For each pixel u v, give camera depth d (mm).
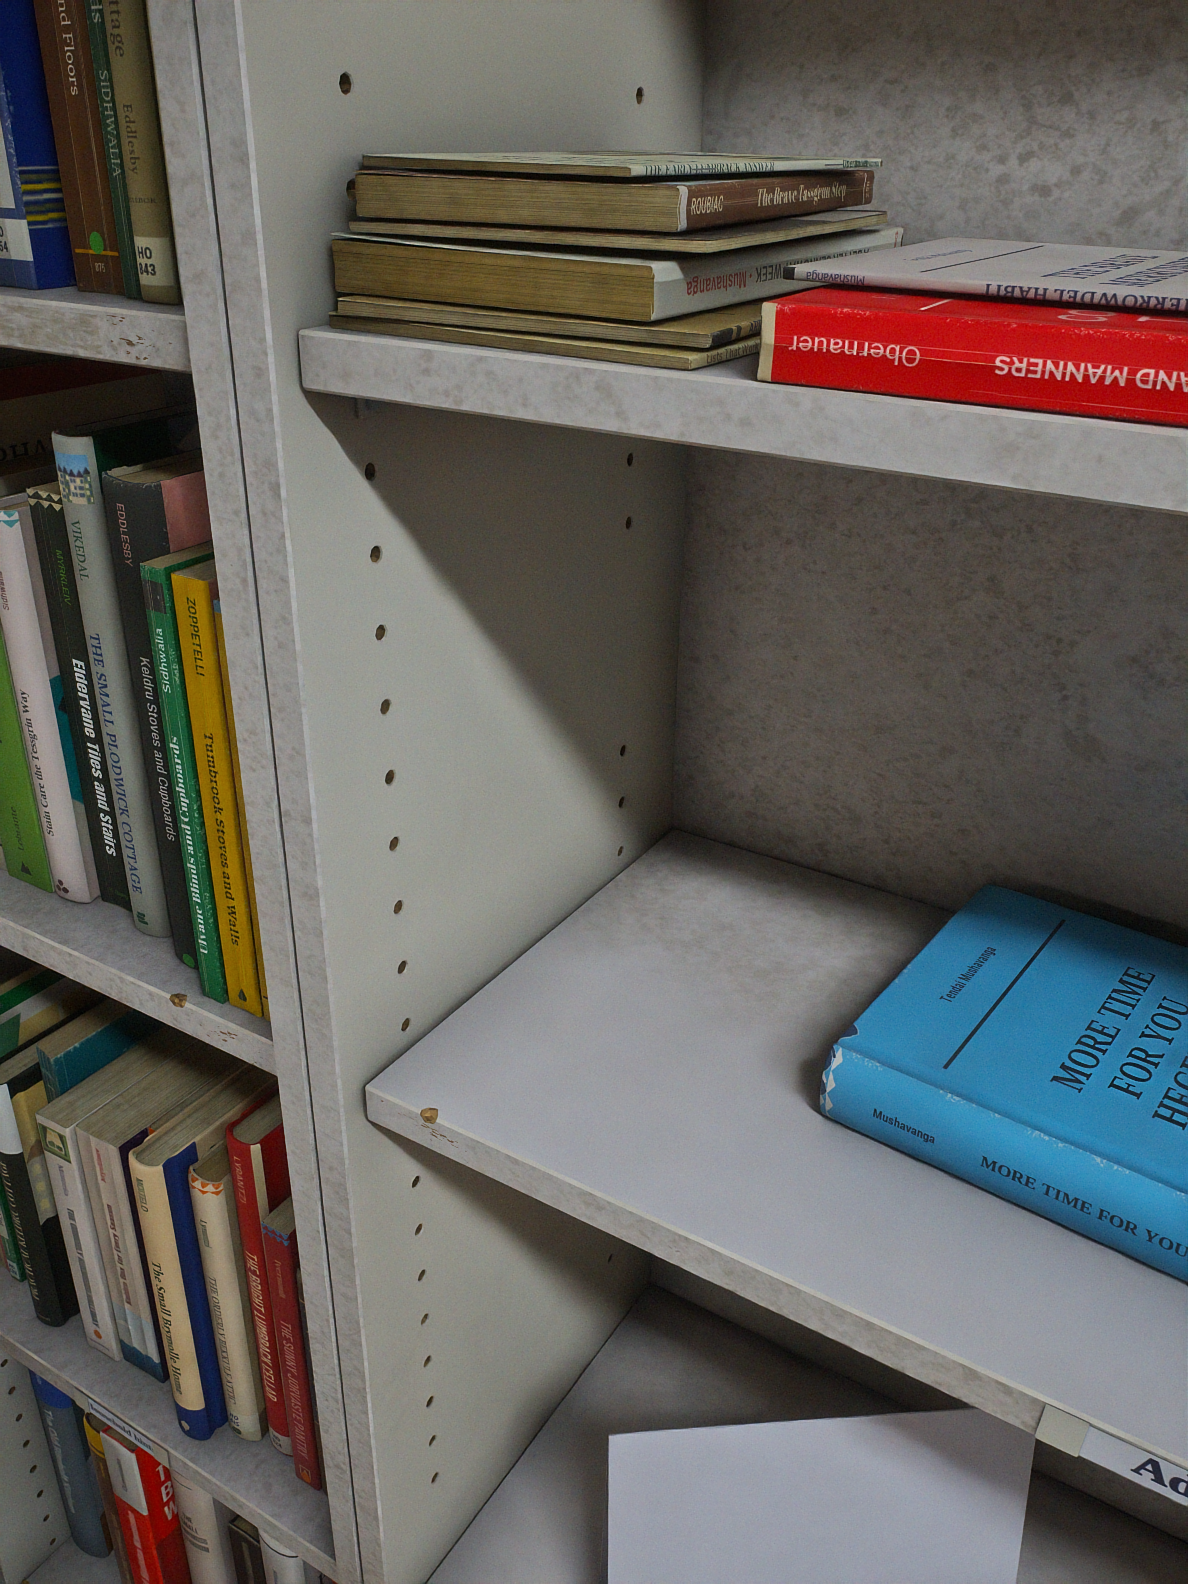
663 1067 545
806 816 683
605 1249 808
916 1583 670
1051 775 604
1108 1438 397
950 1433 639
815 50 539
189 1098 764
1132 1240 446
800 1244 460
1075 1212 455
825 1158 498
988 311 311
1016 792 616
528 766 586
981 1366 415
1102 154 499
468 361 372
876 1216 472
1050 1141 459
